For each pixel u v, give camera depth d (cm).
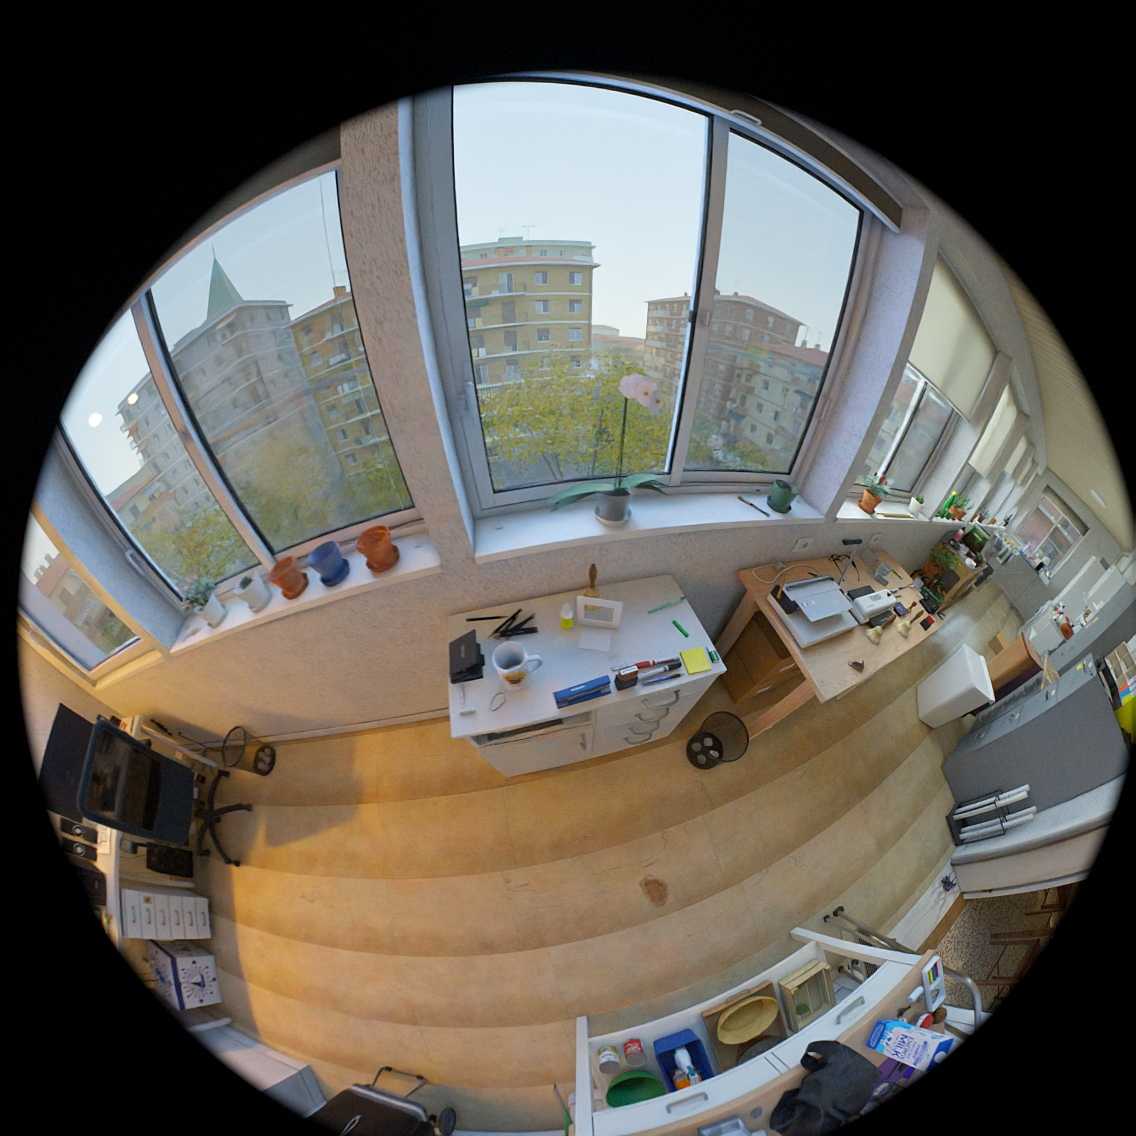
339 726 137.9
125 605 35.7
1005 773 64.5
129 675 49.4
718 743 145.7
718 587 125.6
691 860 112.0
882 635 97.4
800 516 100.6
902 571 126.7
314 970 59.2
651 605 99.4
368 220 14.2
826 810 118.1
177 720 88.0
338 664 100.0
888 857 93.3
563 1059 50.9
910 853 90.2
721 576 119.8
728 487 104.7
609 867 111.9
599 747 122.1
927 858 84.1
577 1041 50.2
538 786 134.6
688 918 95.2
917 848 90.4
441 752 142.4
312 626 81.5
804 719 151.1
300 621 78.0
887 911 73.8
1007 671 87.2
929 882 74.1
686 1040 44.0
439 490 63.7
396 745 142.6
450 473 61.3
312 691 108.2
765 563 120.3
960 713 111.1
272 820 104.7
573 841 119.3
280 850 95.7
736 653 150.3
